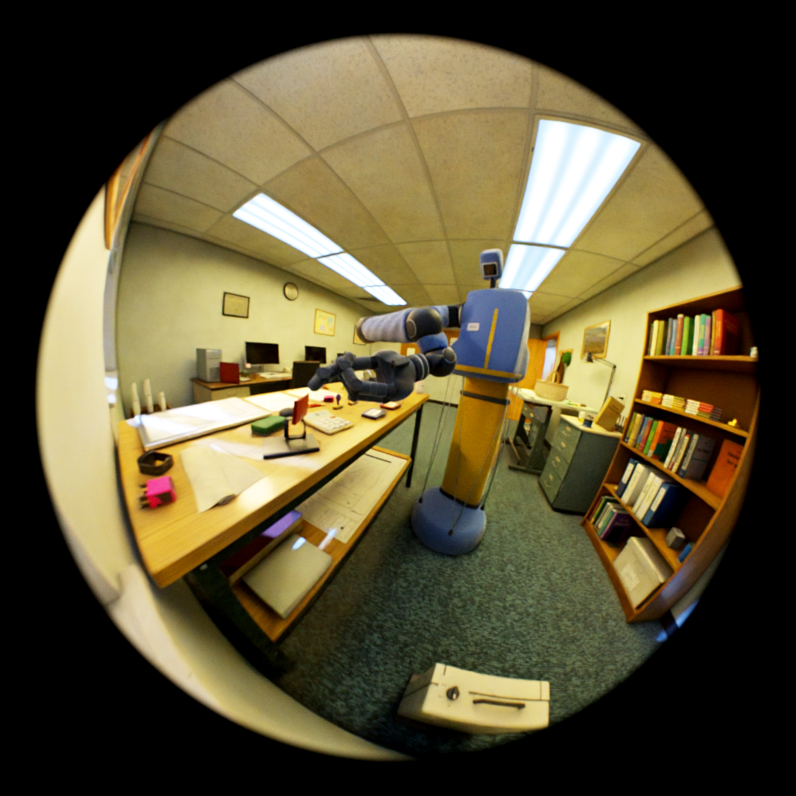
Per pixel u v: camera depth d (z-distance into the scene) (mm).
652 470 739
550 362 6484
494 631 582
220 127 364
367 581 840
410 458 1629
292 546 655
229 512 249
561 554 975
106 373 647
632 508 783
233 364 1724
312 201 1181
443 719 143
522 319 815
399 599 760
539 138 453
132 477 218
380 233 1663
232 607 226
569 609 600
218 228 1318
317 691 309
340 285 3369
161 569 120
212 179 713
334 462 481
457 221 1340
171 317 1416
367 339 764
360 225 1540
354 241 1838
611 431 1205
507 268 1941
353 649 503
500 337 856
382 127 572
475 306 936
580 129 305
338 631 569
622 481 923
